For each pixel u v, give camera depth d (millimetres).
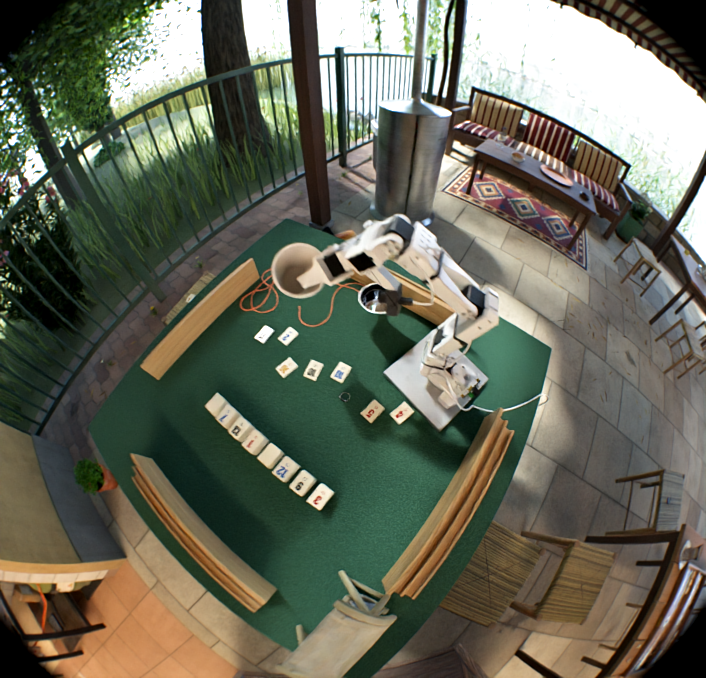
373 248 290
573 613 368
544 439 1051
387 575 360
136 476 434
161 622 592
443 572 362
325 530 415
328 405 536
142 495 424
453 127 2220
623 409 1066
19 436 611
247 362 586
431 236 301
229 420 491
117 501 901
